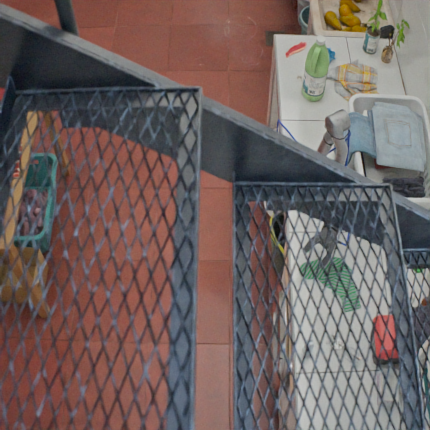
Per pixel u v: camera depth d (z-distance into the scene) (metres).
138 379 2.908
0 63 0.645
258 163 0.801
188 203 0.607
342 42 2.788
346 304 2.091
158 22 4.231
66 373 2.915
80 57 0.644
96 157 3.605
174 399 0.505
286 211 0.812
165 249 3.284
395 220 0.805
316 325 2.062
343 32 2.914
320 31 2.914
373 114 2.243
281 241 3.192
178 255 0.573
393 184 2.135
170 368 0.519
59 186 3.496
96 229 3.346
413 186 2.109
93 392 2.868
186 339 0.533
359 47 2.773
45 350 2.975
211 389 2.886
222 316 3.085
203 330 3.045
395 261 0.777
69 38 0.635
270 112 3.078
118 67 0.660
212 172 0.818
